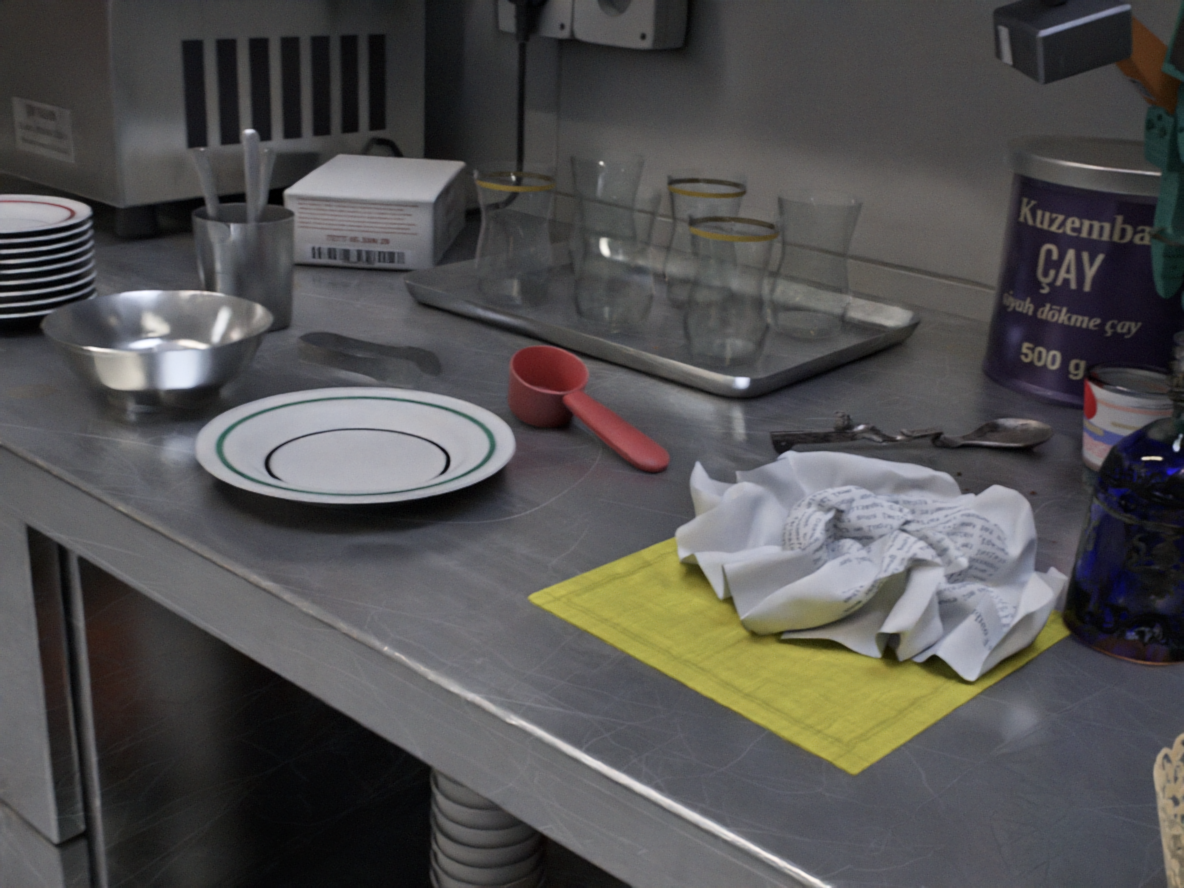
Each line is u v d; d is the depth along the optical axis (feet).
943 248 3.269
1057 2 1.885
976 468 2.302
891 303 3.300
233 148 3.563
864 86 3.304
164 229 3.623
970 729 1.542
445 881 2.696
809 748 1.483
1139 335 2.555
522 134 3.773
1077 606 1.746
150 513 1.963
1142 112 2.898
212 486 2.064
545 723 1.507
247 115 3.569
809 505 1.773
